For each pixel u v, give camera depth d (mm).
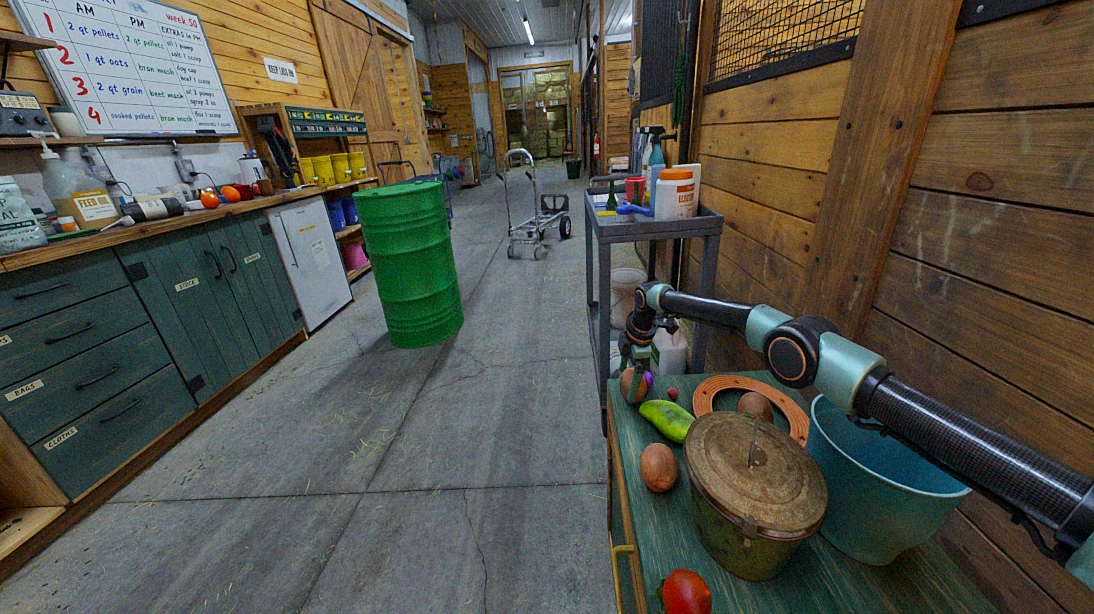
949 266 703
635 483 644
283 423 1749
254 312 2085
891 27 784
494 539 1156
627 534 658
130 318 1495
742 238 1523
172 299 1656
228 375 1911
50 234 1494
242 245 2026
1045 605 579
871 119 845
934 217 728
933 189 729
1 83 1476
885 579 483
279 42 3014
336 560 1139
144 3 2028
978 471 252
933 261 733
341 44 3789
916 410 284
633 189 1558
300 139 3208
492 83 12313
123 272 1478
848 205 924
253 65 2747
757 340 410
